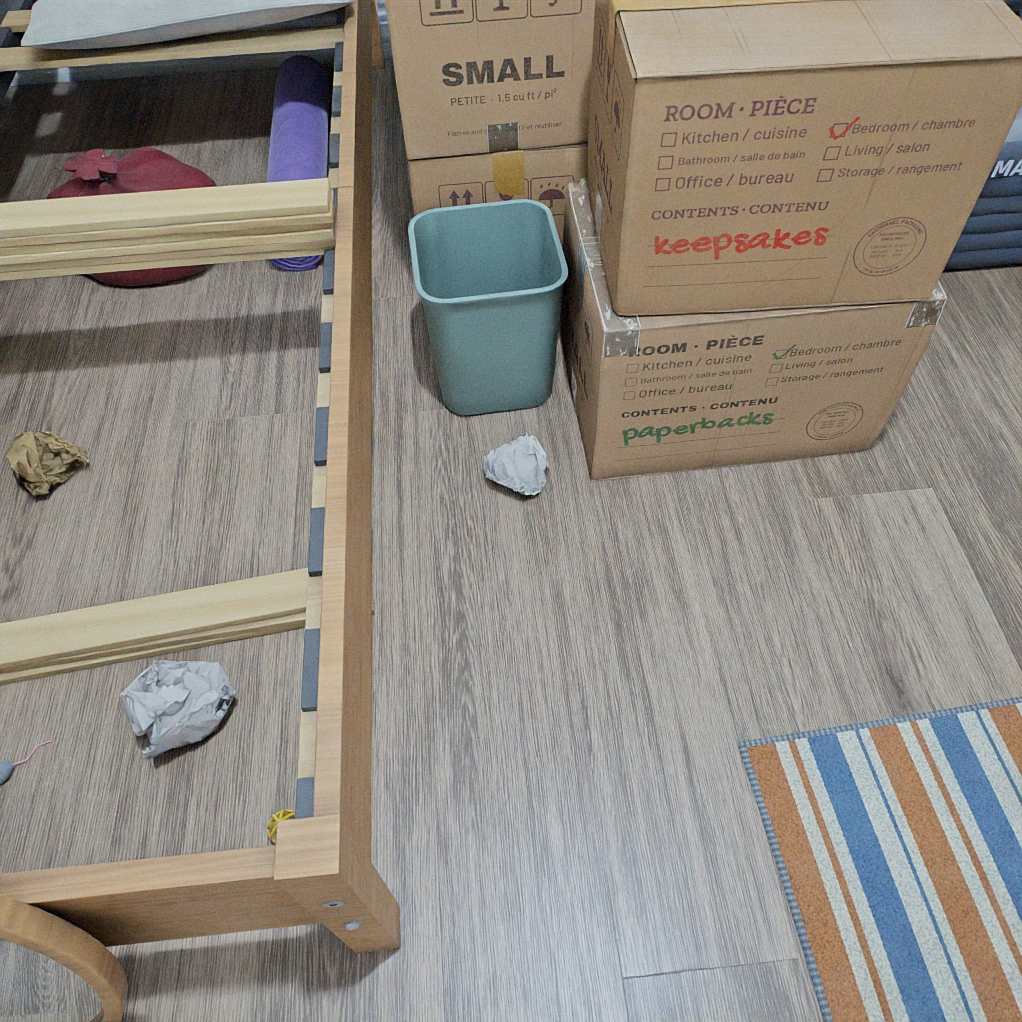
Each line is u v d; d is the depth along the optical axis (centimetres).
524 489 126.9
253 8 152.8
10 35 164.9
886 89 84.7
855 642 114.4
